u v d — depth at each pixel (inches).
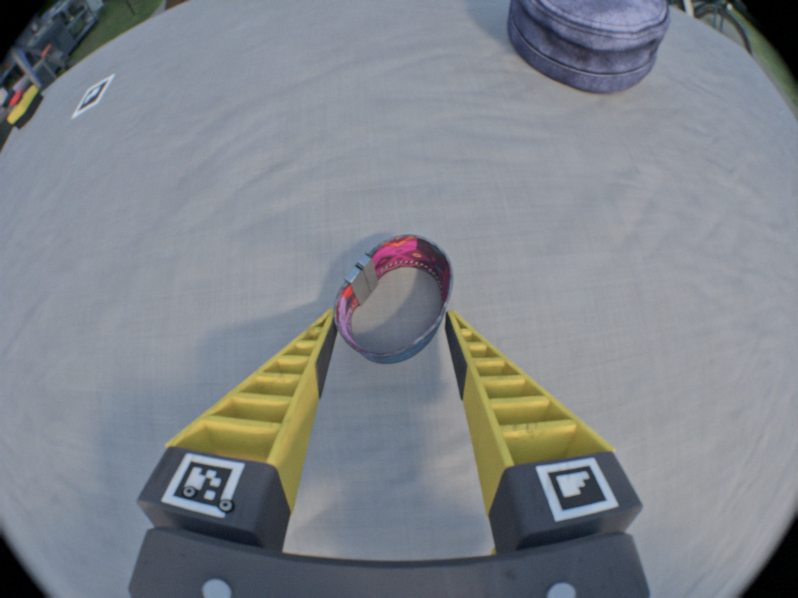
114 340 8.64
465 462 7.48
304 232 9.27
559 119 10.19
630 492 2.69
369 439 7.73
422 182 9.55
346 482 7.45
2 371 8.44
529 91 10.60
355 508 7.26
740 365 7.48
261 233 9.33
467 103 10.43
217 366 8.33
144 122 11.36
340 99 10.69
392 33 11.85
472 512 7.12
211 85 11.57
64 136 12.24
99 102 12.63
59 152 11.84
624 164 9.63
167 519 2.57
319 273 8.91
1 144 32.85
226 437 3.92
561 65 9.80
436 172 9.63
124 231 9.74
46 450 7.53
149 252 9.41
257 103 10.93
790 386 6.89
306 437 4.68
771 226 8.87
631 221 9.02
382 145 9.99
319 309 8.65
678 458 6.97
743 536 5.49
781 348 7.39
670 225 8.95
